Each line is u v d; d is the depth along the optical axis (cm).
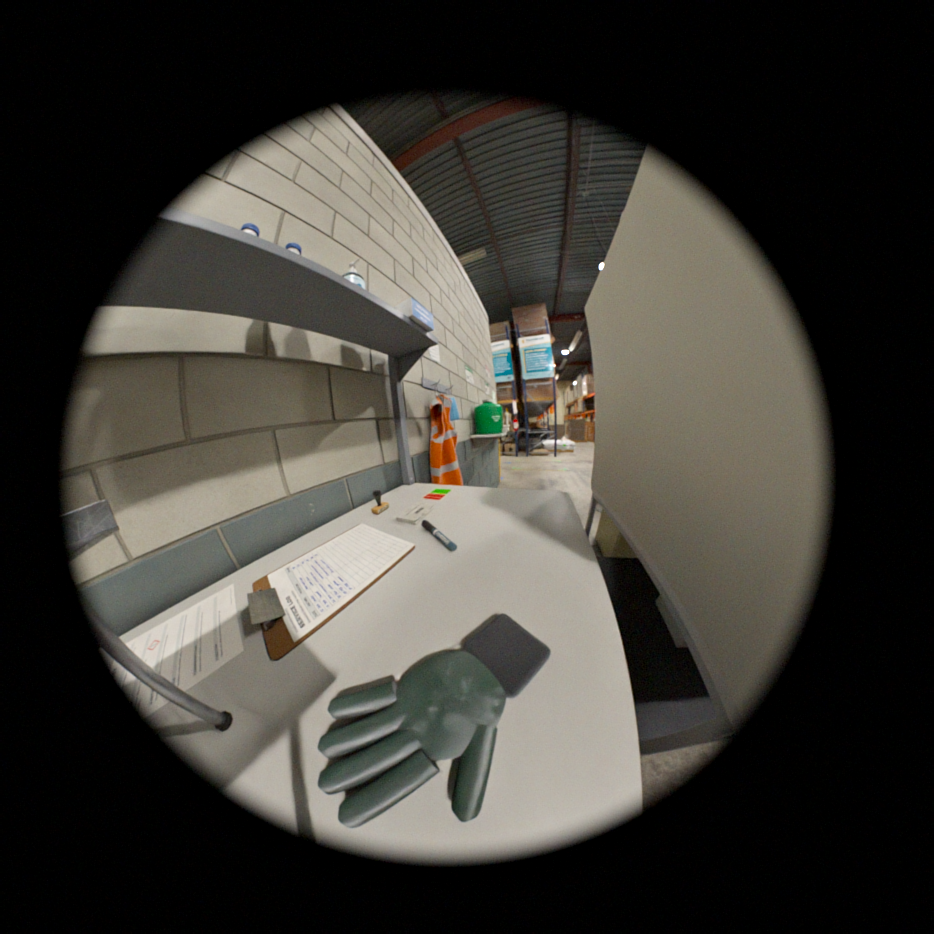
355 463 61.0
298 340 35.8
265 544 32.8
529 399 538.3
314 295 22.5
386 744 5.4
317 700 8.5
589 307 56.6
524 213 154.8
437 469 103.4
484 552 32.6
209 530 21.1
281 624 15.9
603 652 10.9
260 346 27.1
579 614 16.3
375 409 67.7
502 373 533.2
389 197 40.0
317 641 15.1
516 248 258.2
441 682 10.5
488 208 155.7
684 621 14.6
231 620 13.6
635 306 27.2
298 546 36.5
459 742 5.8
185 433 16.4
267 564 28.5
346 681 11.2
